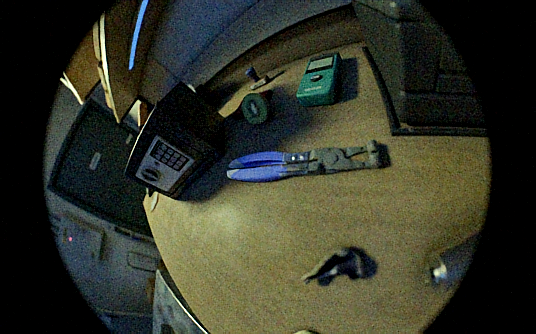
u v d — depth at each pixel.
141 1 0.100
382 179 0.110
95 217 0.815
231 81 0.477
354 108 0.162
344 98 0.179
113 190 1.080
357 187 0.123
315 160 0.166
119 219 1.095
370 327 0.053
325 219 0.129
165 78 0.527
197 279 0.184
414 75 0.060
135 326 0.577
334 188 0.138
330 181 0.144
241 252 0.166
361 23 0.131
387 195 0.102
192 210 0.282
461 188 0.051
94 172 0.883
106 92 0.362
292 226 0.146
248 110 0.254
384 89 0.142
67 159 0.578
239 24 0.247
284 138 0.214
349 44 0.236
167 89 0.606
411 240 0.071
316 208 0.140
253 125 0.285
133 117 1.064
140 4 0.106
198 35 0.318
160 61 0.425
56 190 0.419
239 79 0.461
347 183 0.132
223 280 0.158
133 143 1.289
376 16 0.060
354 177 0.129
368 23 0.094
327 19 0.202
